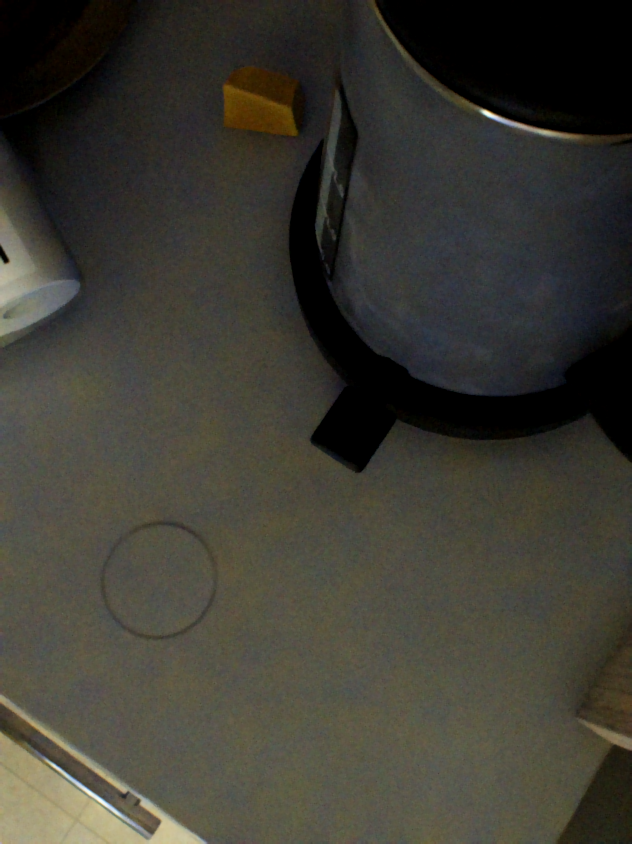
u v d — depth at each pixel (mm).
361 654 407
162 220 455
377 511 420
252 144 462
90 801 1230
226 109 450
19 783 1238
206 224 454
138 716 404
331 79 469
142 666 409
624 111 221
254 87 438
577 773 394
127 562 419
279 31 476
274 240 451
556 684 402
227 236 452
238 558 418
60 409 435
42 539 422
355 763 397
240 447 429
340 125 299
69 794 1233
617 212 260
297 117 454
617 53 220
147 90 471
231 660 408
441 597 411
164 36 477
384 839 390
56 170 462
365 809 393
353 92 276
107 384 437
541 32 222
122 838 1219
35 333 444
